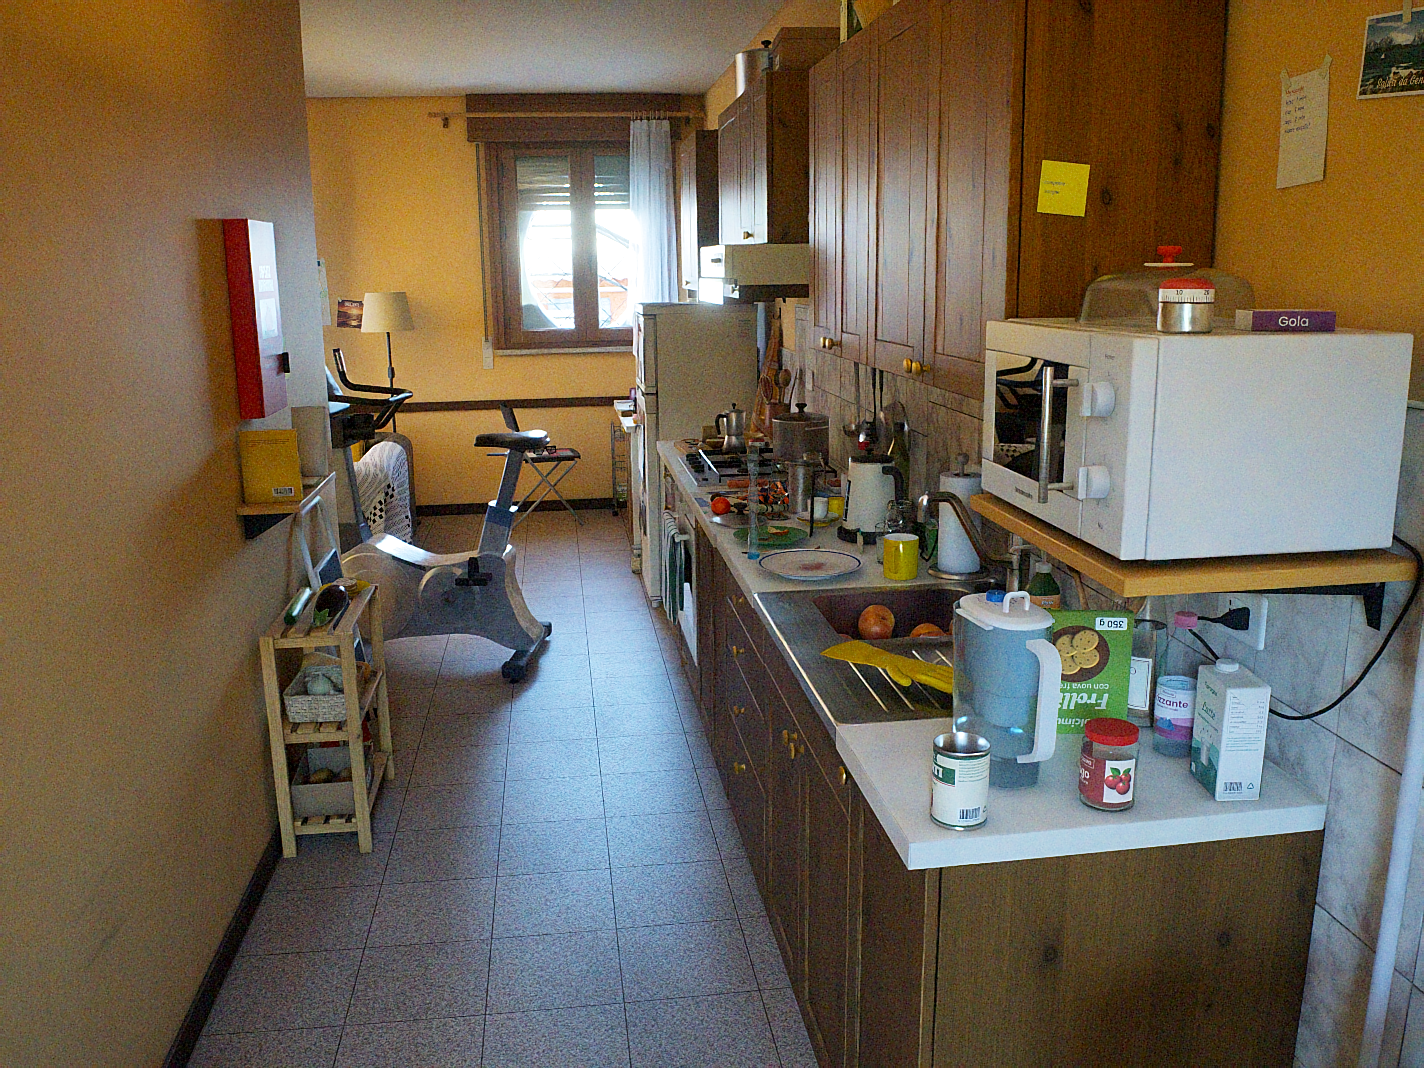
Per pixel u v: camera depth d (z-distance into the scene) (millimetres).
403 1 4725
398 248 7514
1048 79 1695
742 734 3068
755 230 3962
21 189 1850
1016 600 1658
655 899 3061
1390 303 1409
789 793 2468
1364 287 1455
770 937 2877
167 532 2514
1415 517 1373
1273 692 1678
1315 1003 1594
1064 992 1568
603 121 7427
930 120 2062
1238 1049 1632
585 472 7995
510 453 4759
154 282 2486
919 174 2139
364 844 3313
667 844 3356
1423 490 1357
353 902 3054
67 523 1993
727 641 3278
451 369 7725
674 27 5378
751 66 4373
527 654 4821
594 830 3445
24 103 1865
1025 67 1690
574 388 7862
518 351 7710
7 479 1774
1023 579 2477
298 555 3778
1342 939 1533
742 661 3013
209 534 2821
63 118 2022
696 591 3970
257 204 3404
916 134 2151
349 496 4827
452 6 4843
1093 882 1536
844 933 1979
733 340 5461
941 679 2013
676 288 7791
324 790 3314
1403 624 1401
